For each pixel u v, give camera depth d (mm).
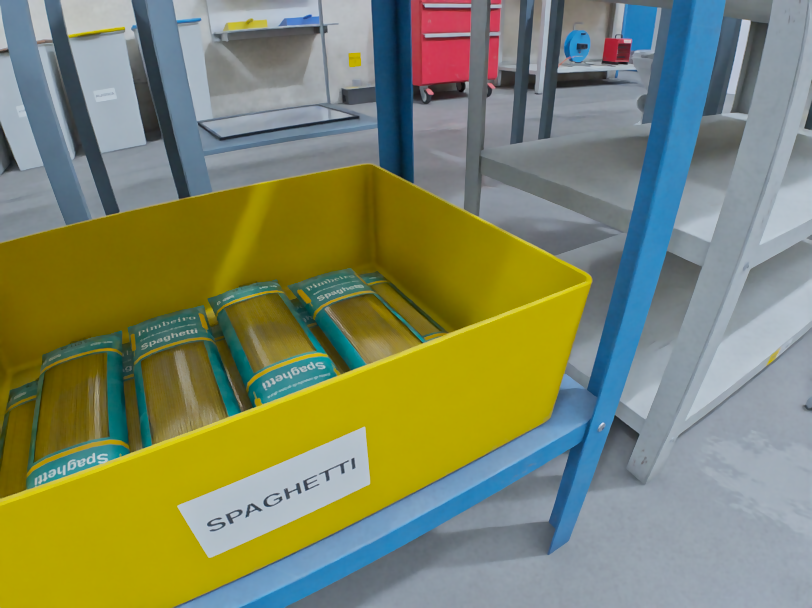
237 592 286
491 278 431
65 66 1078
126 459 199
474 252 444
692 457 645
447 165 1928
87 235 461
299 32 3021
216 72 2894
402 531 331
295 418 240
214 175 1908
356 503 312
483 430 351
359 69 3366
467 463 365
